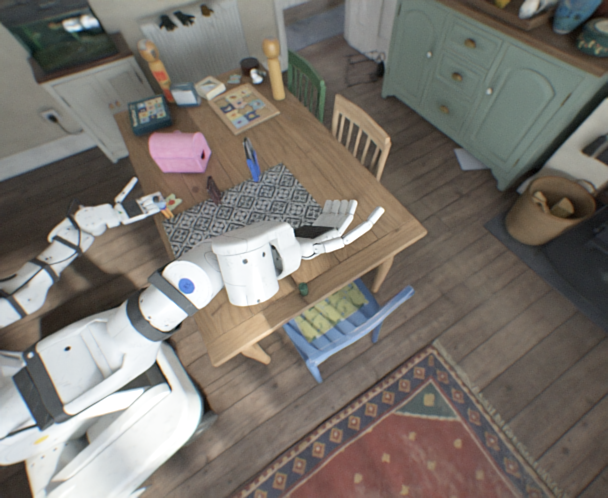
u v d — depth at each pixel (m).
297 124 1.478
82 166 2.465
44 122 2.303
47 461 1.132
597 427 1.409
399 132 2.489
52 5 1.682
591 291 1.725
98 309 1.815
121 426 1.121
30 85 2.112
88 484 1.085
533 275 1.794
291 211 1.203
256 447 1.420
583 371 1.526
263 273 0.407
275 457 1.398
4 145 2.282
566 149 1.743
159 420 1.170
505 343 1.606
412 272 1.840
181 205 1.250
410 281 1.811
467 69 1.910
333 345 0.811
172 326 0.465
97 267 1.966
